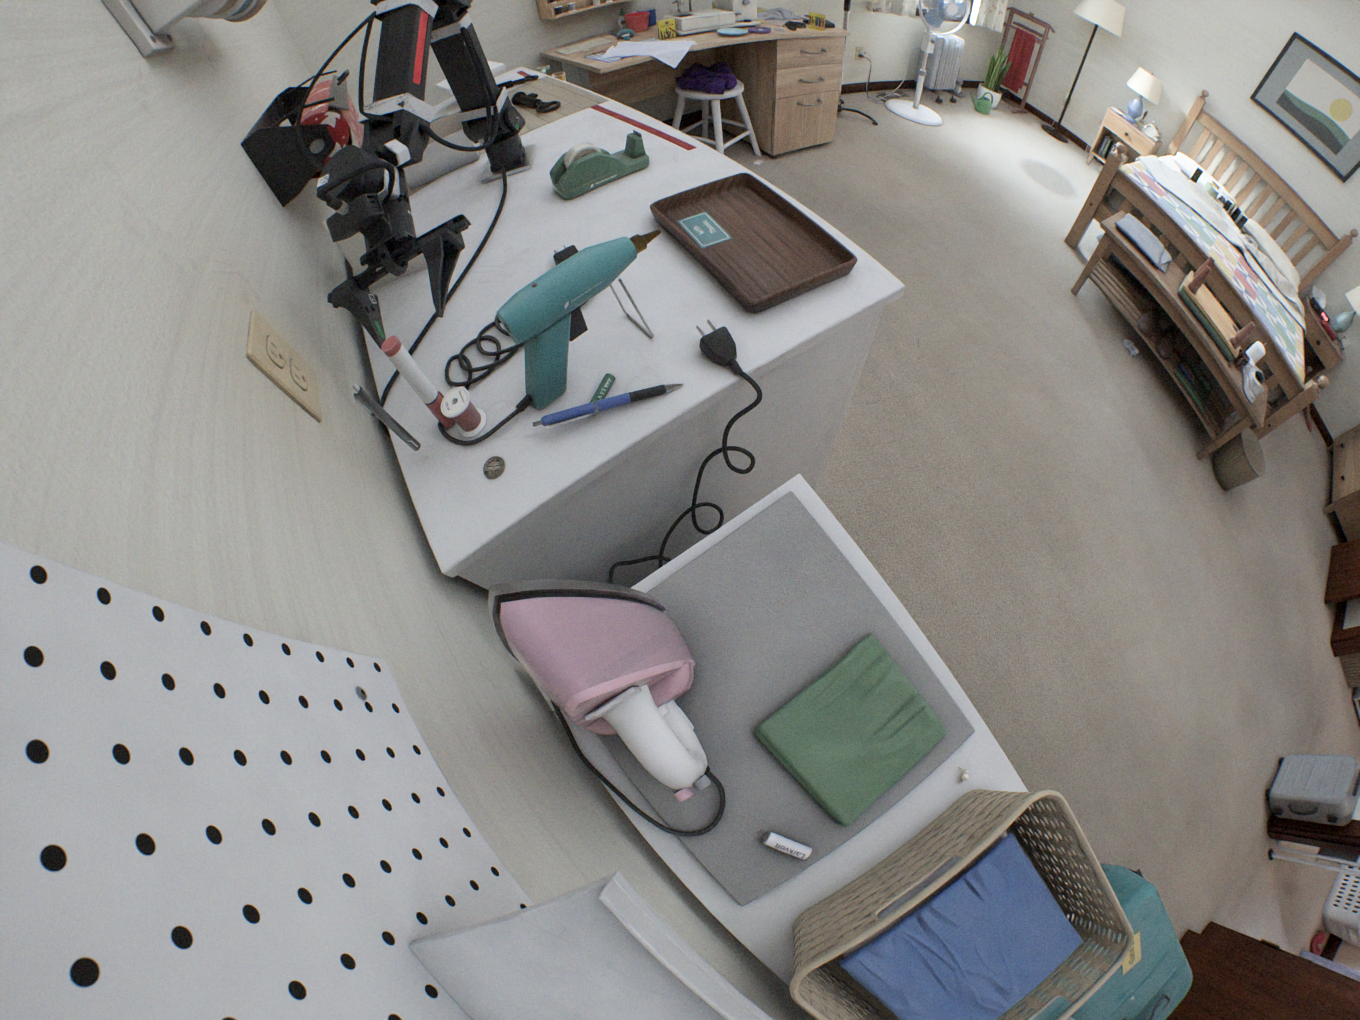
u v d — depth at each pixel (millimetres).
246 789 84
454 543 431
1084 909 276
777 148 1890
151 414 118
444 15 300
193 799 60
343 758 149
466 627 454
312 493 284
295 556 227
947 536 1324
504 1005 88
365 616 279
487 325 510
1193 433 1395
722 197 564
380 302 556
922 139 2090
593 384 479
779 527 514
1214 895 636
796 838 405
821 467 992
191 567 126
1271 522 1199
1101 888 243
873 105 2252
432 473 457
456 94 450
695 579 500
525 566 545
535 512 445
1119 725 1058
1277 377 910
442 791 204
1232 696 977
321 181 288
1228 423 1405
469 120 513
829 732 434
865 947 289
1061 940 246
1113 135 1929
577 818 375
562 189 574
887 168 1942
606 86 1531
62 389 57
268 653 139
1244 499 1262
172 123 121
